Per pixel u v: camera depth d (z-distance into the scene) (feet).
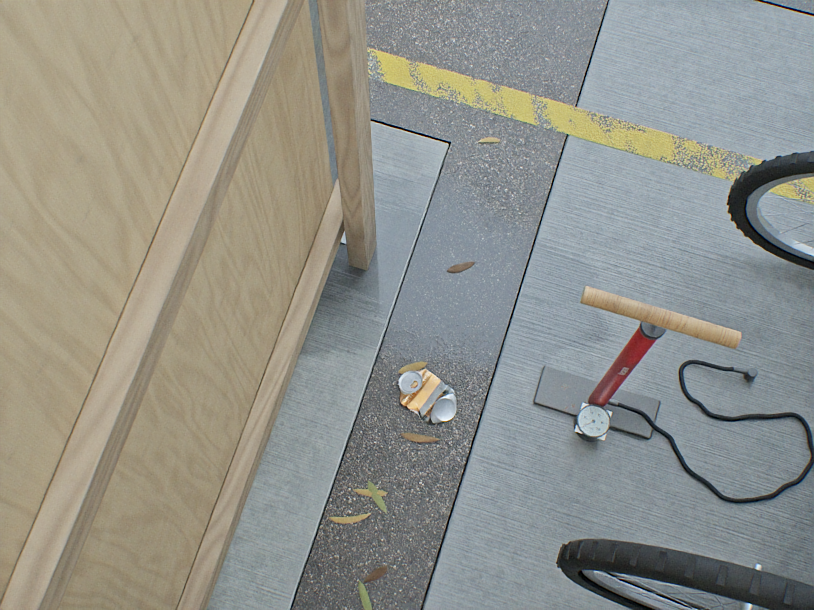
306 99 6.000
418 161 8.538
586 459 7.827
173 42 3.834
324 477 7.787
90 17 3.149
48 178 3.197
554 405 7.900
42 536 3.881
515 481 7.779
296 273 7.177
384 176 8.499
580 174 8.505
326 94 6.727
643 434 7.836
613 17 8.932
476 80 8.753
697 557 5.561
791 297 8.199
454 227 8.370
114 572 5.117
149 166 3.970
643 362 8.046
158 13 3.625
